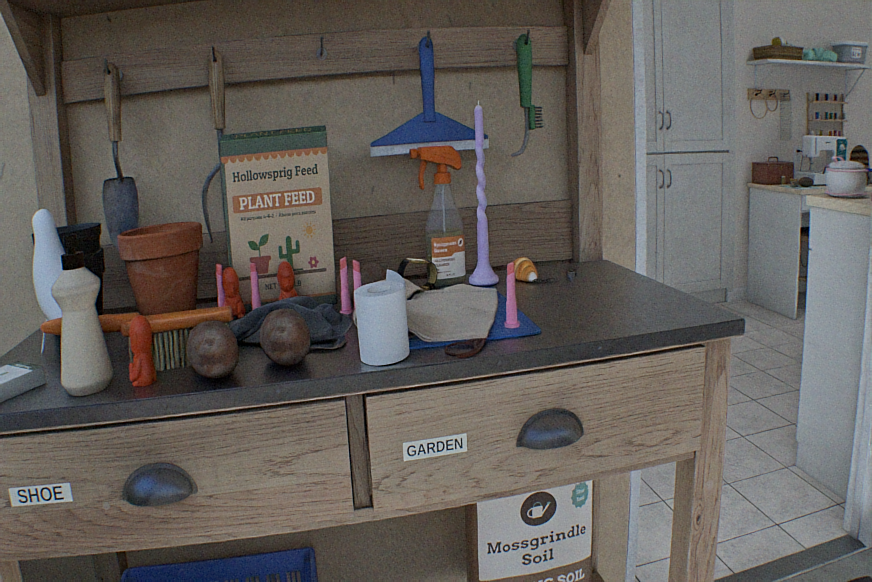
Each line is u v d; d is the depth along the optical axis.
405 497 0.881
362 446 0.884
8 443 0.761
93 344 0.799
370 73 1.320
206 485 0.823
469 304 1.088
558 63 1.361
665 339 0.915
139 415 0.785
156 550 1.390
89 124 1.222
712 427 0.985
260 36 1.264
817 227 2.197
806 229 4.374
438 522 1.514
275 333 0.843
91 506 0.796
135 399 0.782
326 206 1.156
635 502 1.617
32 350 1.012
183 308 1.102
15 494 0.772
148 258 1.042
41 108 1.138
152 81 1.206
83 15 1.178
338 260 1.338
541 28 1.342
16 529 0.780
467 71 1.359
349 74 1.312
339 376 0.830
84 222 1.251
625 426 0.932
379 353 0.850
